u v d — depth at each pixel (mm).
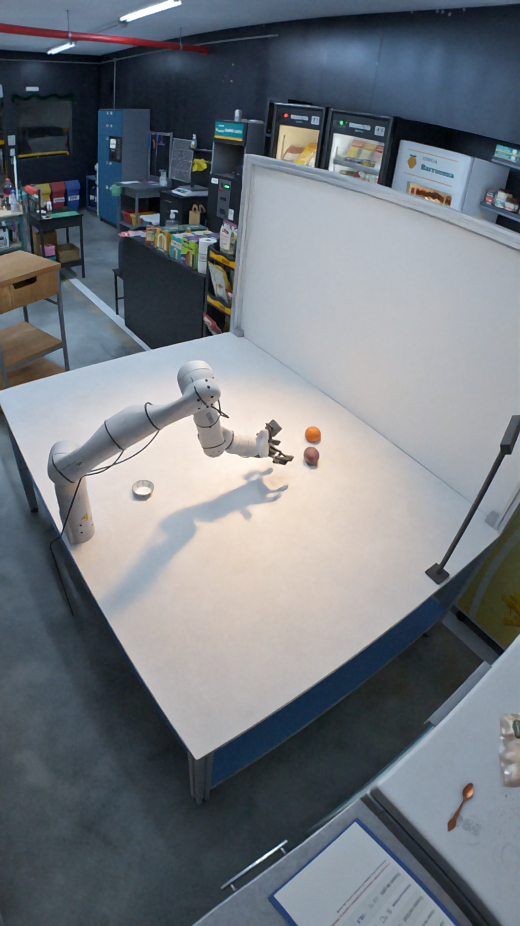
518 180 2897
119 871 1200
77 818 1314
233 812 1410
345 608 1309
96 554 1362
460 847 709
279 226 2048
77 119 6942
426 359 1674
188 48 4351
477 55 2475
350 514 1603
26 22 3969
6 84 5905
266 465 1755
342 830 747
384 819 836
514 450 1490
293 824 1390
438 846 713
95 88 6759
